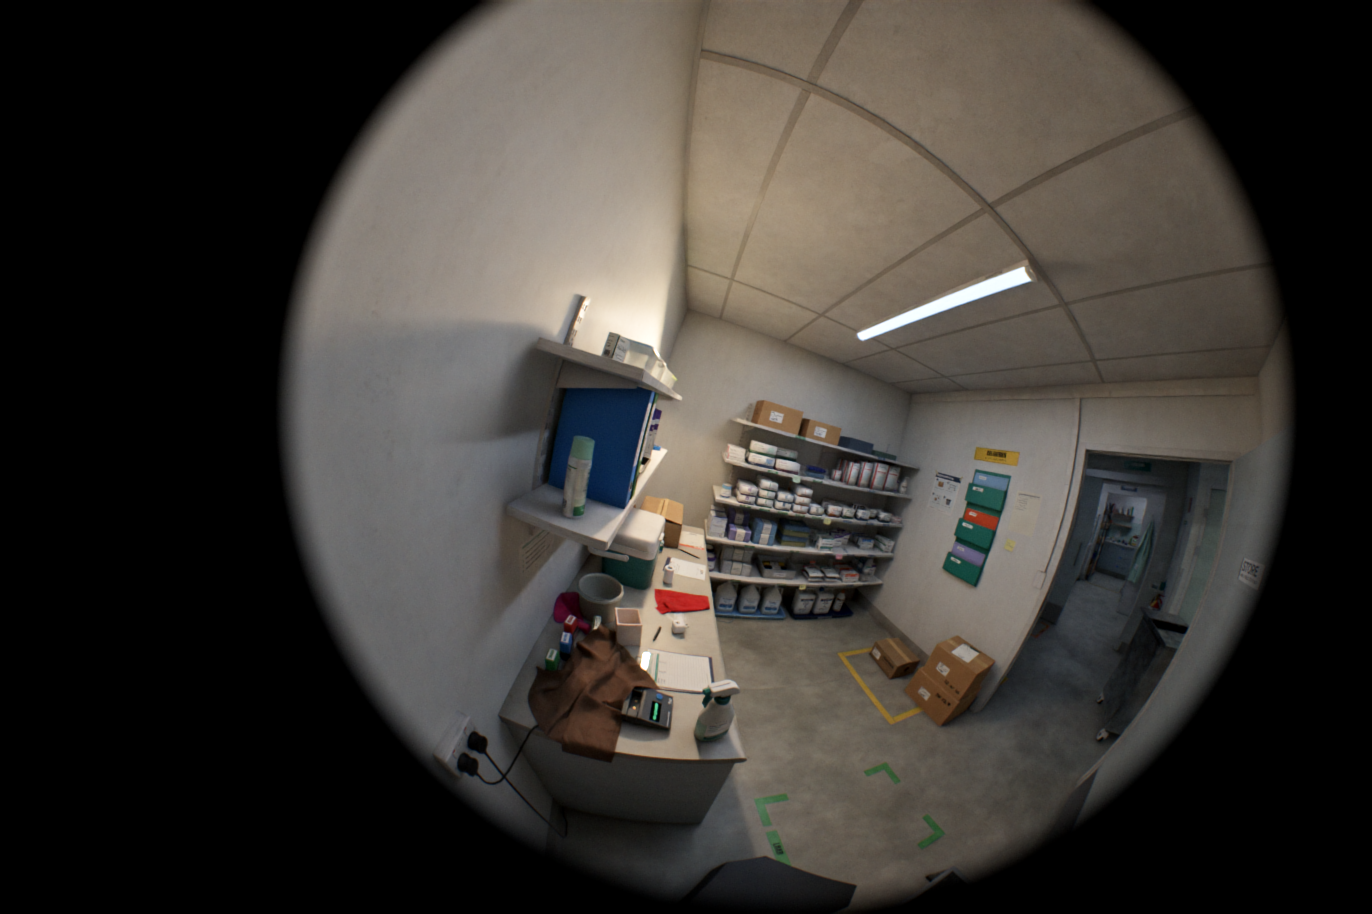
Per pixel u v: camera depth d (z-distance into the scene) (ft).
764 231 3.380
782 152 1.999
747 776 1.832
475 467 0.857
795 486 7.173
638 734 0.990
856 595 8.807
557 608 1.858
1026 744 1.601
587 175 1.004
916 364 6.723
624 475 1.899
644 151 1.404
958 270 2.926
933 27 0.484
